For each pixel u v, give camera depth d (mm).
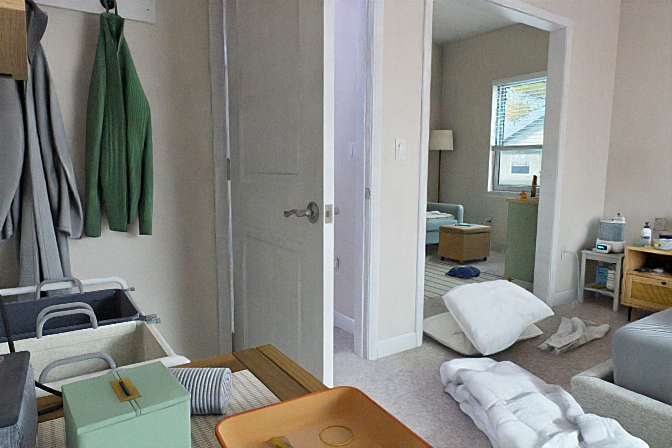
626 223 3614
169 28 1722
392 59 2339
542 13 2974
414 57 2421
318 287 1351
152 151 1611
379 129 2323
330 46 1247
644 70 3434
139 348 1102
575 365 2424
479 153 5843
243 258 1858
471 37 5820
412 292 2613
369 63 2279
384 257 2462
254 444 452
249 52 1660
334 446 448
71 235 1561
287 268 1521
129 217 1627
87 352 1044
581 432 1483
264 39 1547
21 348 965
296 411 485
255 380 597
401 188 2475
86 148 1555
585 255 3499
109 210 1561
